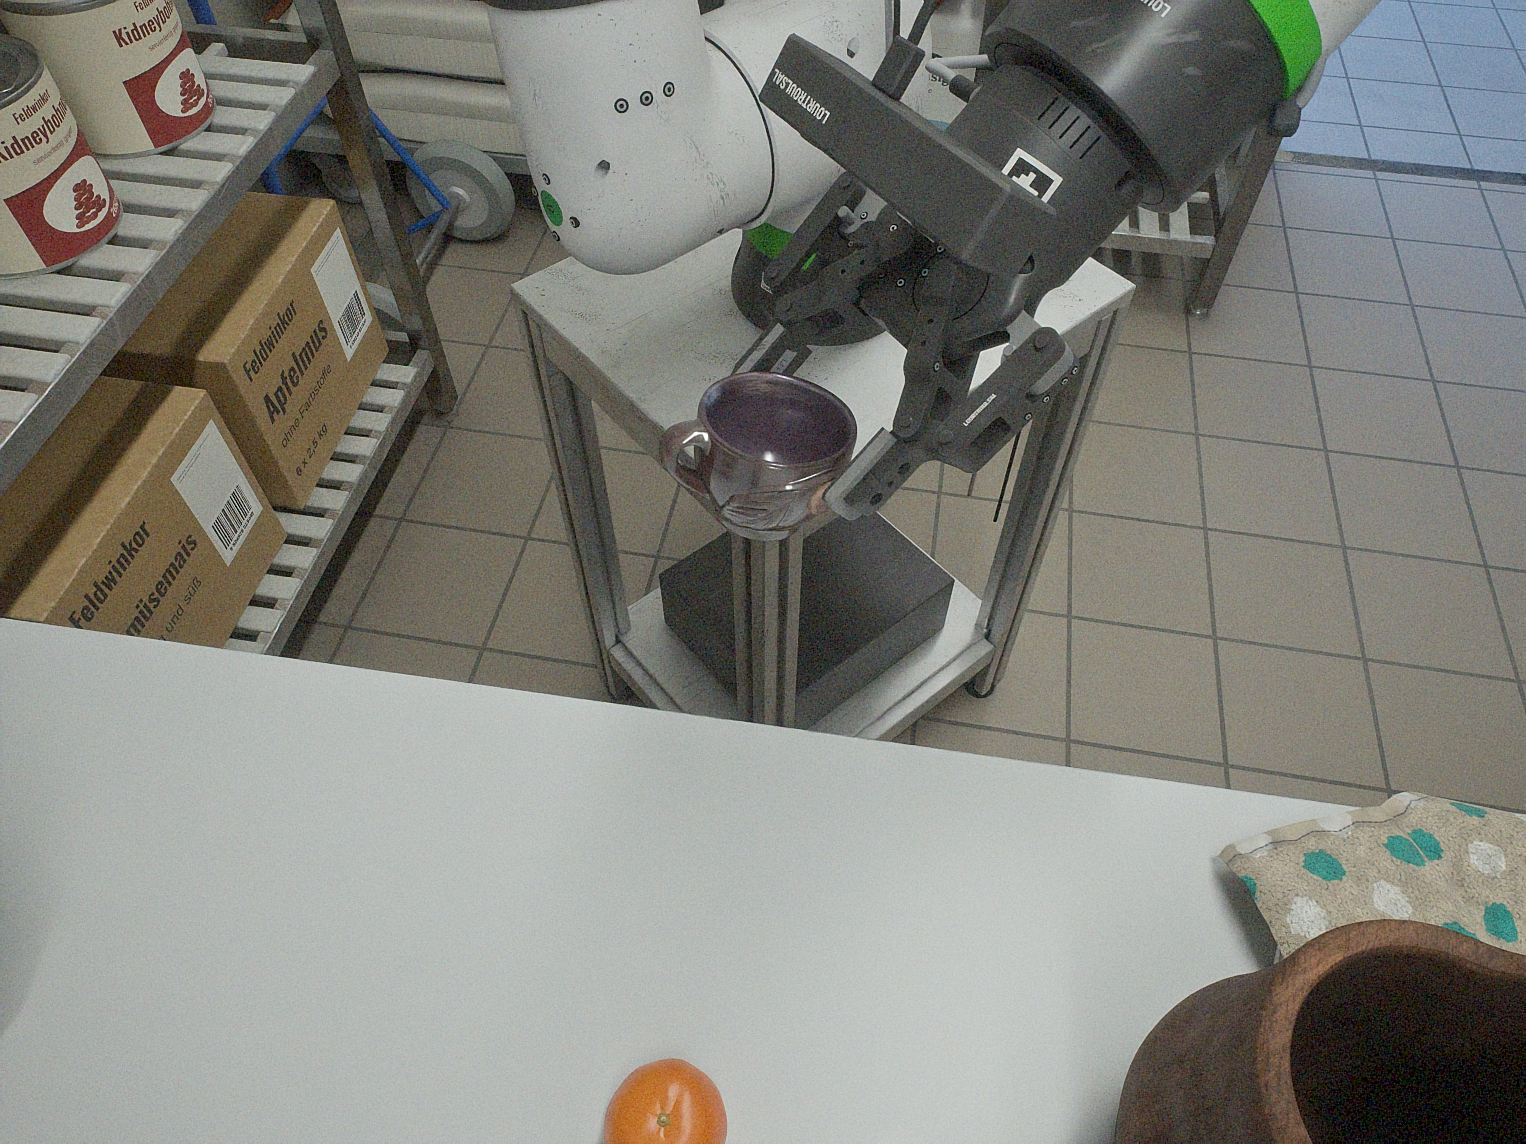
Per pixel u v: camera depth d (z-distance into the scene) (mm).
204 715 601
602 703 605
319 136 1972
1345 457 1704
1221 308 1924
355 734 593
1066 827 560
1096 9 363
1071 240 396
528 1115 478
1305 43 368
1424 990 369
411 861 549
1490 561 1578
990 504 1646
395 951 522
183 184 1107
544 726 596
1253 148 1651
